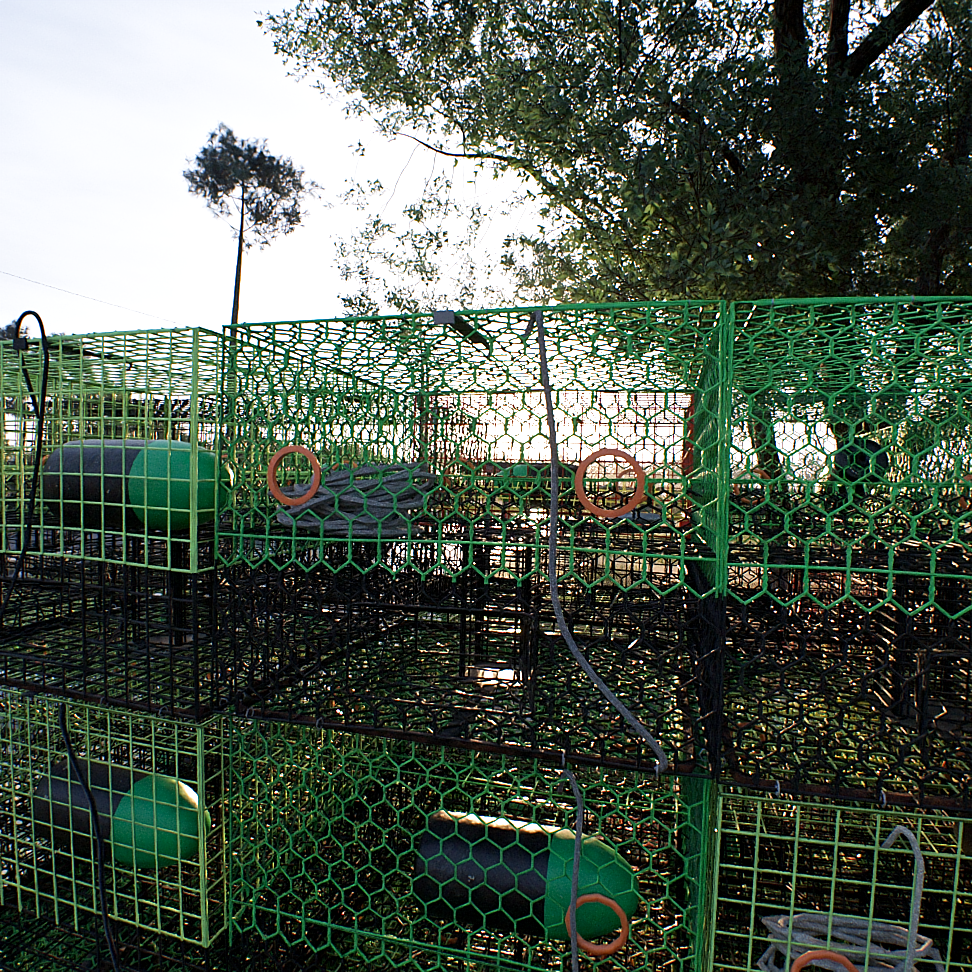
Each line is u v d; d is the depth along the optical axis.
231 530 0.841
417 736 0.750
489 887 0.748
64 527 0.857
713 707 0.677
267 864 0.927
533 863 0.733
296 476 1.009
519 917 0.754
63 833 0.897
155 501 0.834
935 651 0.639
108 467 0.852
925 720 0.595
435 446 1.599
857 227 4.571
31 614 1.279
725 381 0.648
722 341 0.667
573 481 0.693
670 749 0.723
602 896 0.708
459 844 0.797
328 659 1.060
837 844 0.618
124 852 0.864
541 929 0.750
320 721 0.775
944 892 0.594
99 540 1.371
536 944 0.732
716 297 3.787
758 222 3.282
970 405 1.369
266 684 0.938
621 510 0.676
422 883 0.783
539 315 0.698
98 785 0.914
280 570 0.784
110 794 0.844
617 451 0.677
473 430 0.724
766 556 0.635
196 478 0.784
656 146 3.683
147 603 0.809
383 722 0.774
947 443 1.194
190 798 0.913
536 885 0.752
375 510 0.819
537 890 0.751
